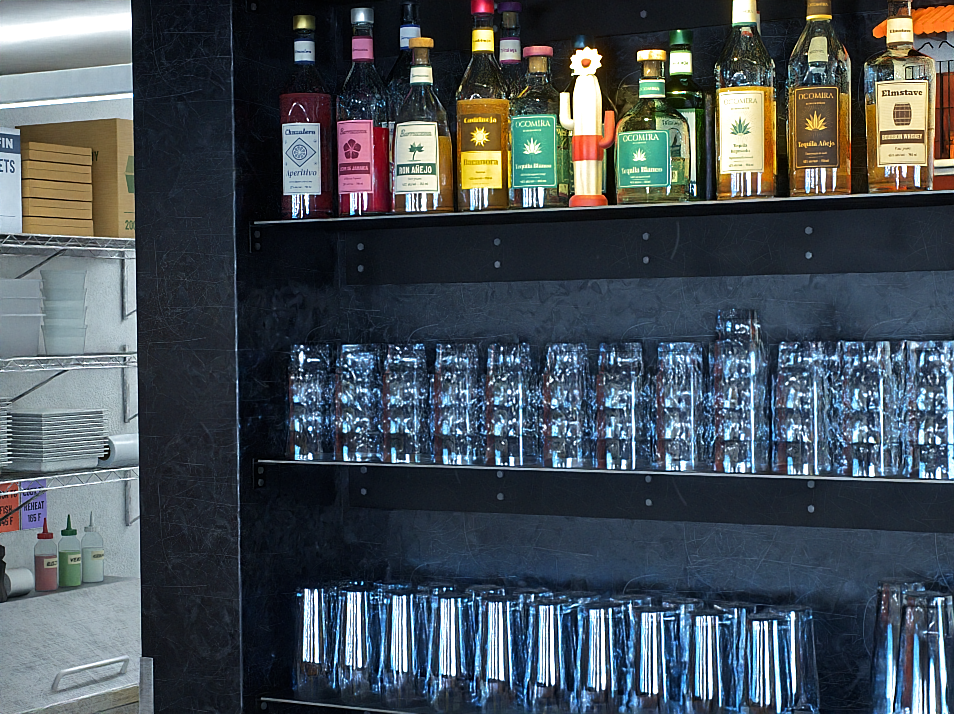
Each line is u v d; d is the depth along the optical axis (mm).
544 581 2923
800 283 2713
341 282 3093
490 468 2683
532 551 2932
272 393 2937
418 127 2747
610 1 2842
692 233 2786
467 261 2971
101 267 5401
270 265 2934
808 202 2501
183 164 2904
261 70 2916
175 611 2930
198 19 2884
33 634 4716
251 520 2891
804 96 2459
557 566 2912
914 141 2401
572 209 2611
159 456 2938
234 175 2859
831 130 2453
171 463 2927
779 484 2729
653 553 2833
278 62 2953
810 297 2706
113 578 5290
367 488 3070
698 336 2790
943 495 2614
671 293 2810
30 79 4080
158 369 2936
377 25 3042
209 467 2892
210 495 2892
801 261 2705
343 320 3092
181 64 2902
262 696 2886
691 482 2795
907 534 2645
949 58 2551
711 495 2780
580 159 2618
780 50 2720
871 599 2672
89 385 5357
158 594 2945
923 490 2627
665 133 2565
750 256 2743
